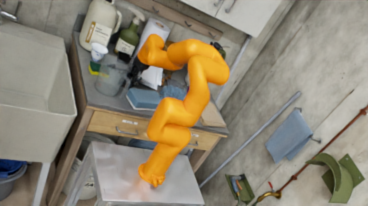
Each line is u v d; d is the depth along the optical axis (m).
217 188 2.647
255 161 2.330
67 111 1.540
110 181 1.392
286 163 2.113
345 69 1.833
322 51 1.955
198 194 1.648
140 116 1.667
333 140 1.832
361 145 1.736
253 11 1.787
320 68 1.958
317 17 1.995
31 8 1.622
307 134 1.892
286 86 2.150
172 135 1.337
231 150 2.539
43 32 1.660
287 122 2.005
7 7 1.588
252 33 1.895
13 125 1.365
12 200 1.934
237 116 2.505
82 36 1.675
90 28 1.624
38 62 1.660
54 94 1.727
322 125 1.924
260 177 2.284
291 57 2.132
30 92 1.760
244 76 2.468
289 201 2.077
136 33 1.783
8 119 1.332
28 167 2.119
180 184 1.619
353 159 1.765
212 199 2.690
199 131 1.916
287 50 2.161
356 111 1.768
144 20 1.740
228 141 2.572
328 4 1.941
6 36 1.519
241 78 2.489
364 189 1.709
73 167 1.973
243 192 2.332
